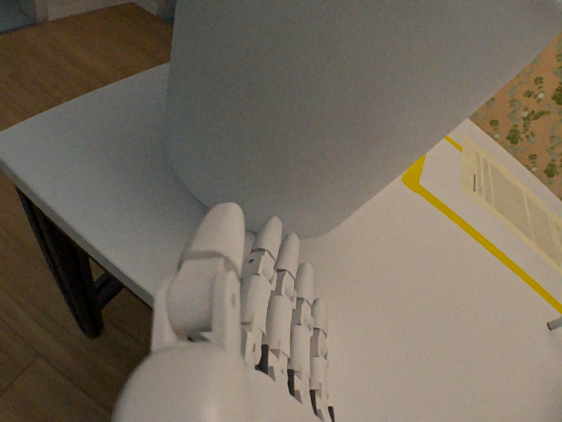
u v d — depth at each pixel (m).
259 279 0.135
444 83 0.166
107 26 1.577
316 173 0.232
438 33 0.140
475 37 0.141
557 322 0.420
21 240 0.826
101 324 0.741
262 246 0.152
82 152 0.283
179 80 0.239
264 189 0.255
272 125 0.204
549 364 0.383
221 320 0.054
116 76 1.379
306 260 0.319
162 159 0.318
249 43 0.172
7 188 0.888
